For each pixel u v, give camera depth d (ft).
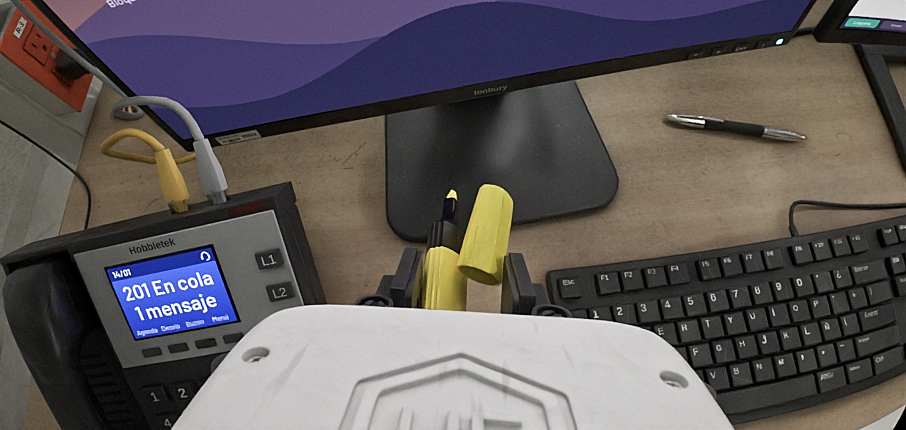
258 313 0.904
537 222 1.326
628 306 1.127
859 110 1.354
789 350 1.055
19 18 1.280
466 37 0.953
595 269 1.189
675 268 1.146
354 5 0.842
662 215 1.292
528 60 1.043
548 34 0.978
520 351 0.296
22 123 1.545
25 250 0.895
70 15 0.749
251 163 1.523
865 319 1.033
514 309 0.471
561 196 1.306
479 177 1.361
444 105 1.485
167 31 0.824
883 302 1.057
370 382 0.265
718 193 1.299
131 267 0.874
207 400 0.245
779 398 1.001
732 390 1.032
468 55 1.001
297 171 1.490
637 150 1.387
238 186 1.490
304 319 0.332
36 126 1.573
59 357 0.822
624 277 1.154
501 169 1.364
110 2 0.745
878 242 1.116
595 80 1.512
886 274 1.082
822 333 1.044
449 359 0.290
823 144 1.321
